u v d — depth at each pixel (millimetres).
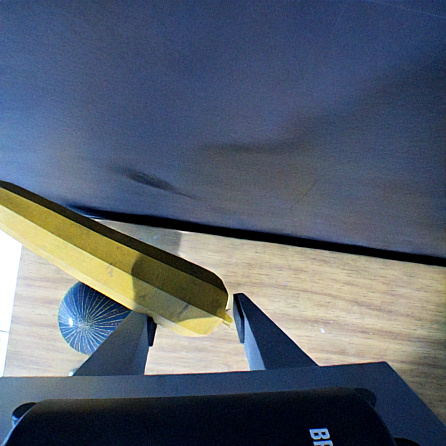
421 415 74
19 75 88
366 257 436
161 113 104
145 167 177
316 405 52
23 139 151
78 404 53
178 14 59
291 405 52
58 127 129
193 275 172
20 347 404
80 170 205
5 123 131
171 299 162
